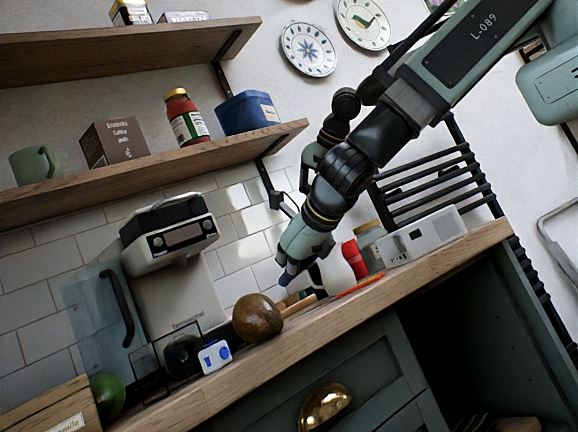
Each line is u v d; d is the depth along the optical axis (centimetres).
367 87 117.0
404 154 208.4
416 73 77.5
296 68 197.2
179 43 157.5
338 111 118.2
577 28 79.4
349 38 218.3
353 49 216.9
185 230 108.6
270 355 83.2
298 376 89.0
